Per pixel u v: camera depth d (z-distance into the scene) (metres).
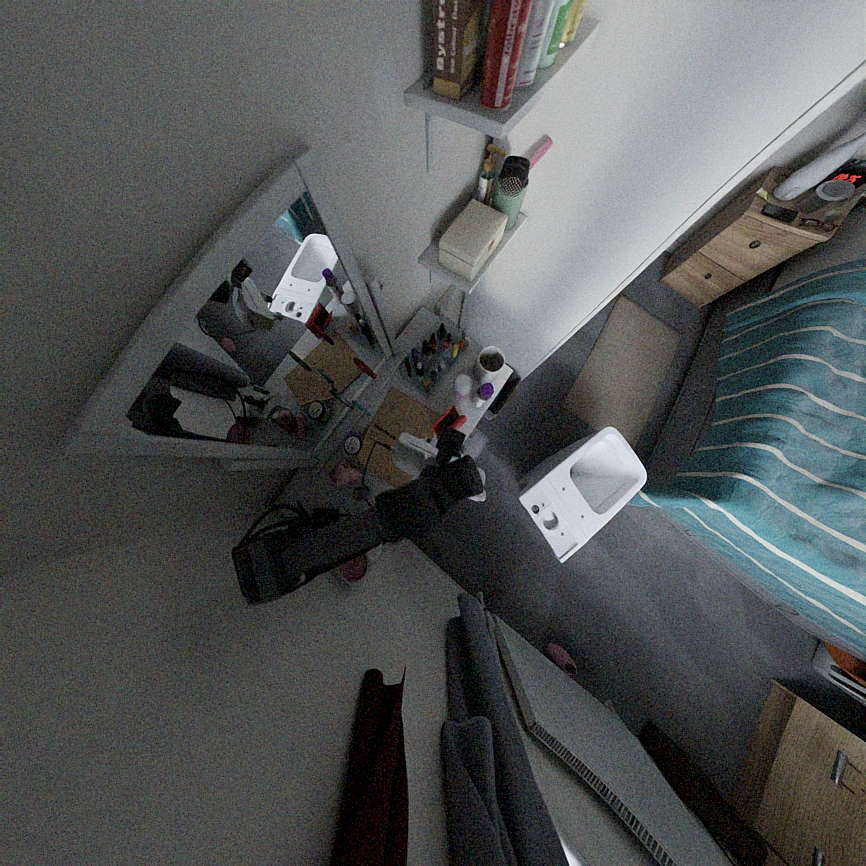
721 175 0.317
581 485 1.152
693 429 1.058
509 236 0.599
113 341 0.207
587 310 0.722
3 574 0.227
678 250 1.435
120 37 0.128
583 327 1.485
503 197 0.505
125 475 0.289
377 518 0.249
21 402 0.173
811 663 1.008
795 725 0.921
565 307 0.776
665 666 1.079
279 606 0.472
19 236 0.136
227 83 0.167
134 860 0.173
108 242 0.167
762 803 0.899
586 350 1.456
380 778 0.256
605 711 0.932
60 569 0.258
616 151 0.381
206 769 0.220
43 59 0.119
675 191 0.366
